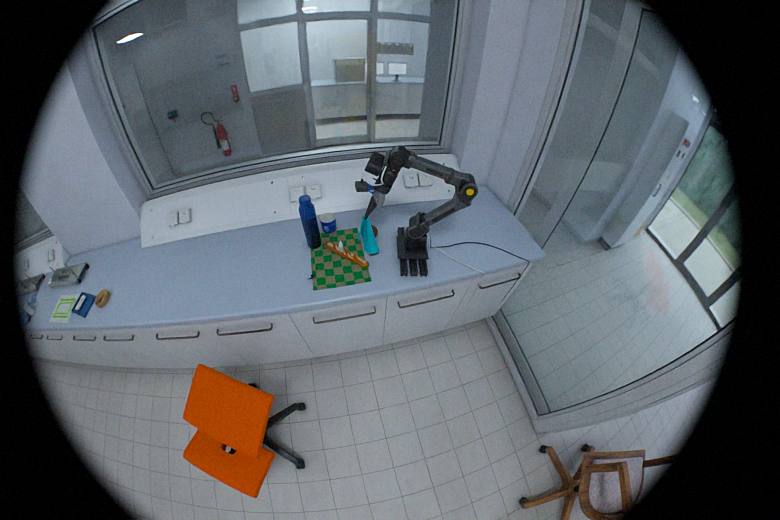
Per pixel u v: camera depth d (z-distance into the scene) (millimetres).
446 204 907
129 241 1137
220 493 863
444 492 987
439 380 1511
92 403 963
